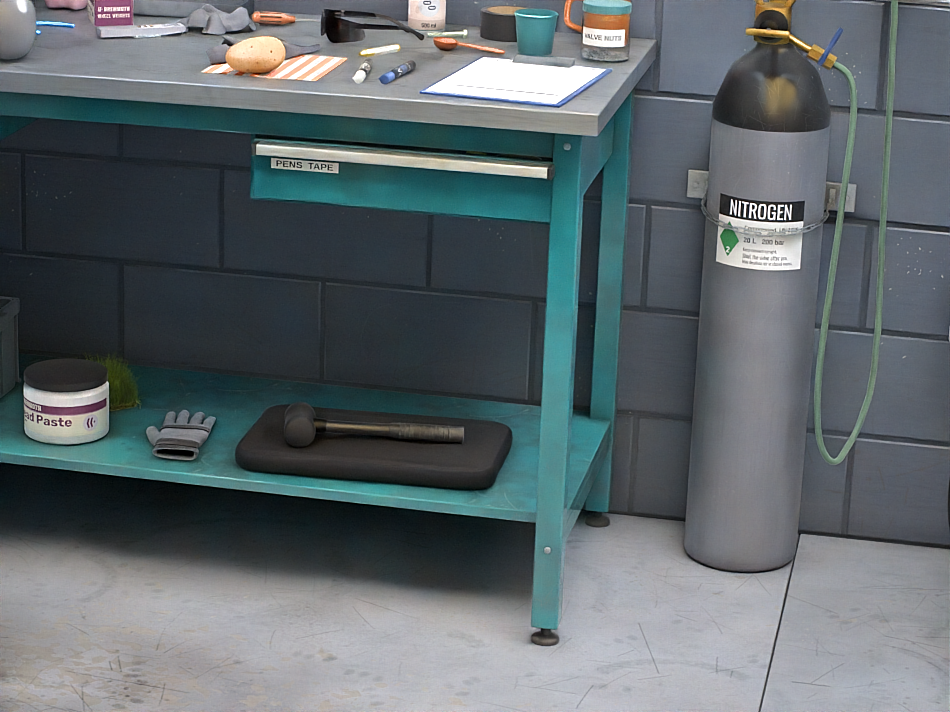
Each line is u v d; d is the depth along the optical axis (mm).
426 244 4537
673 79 4347
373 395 4564
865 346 4420
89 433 4259
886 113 4151
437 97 3786
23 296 4734
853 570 4387
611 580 4309
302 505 4596
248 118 3877
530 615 4153
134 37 4174
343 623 4094
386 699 3825
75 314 4723
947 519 4484
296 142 3868
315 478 4144
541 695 3859
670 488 4578
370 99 3778
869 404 4296
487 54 4134
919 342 4398
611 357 4441
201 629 4047
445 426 4234
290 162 3879
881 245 4221
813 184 4163
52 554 4323
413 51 4137
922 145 4290
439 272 4545
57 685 3821
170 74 3892
